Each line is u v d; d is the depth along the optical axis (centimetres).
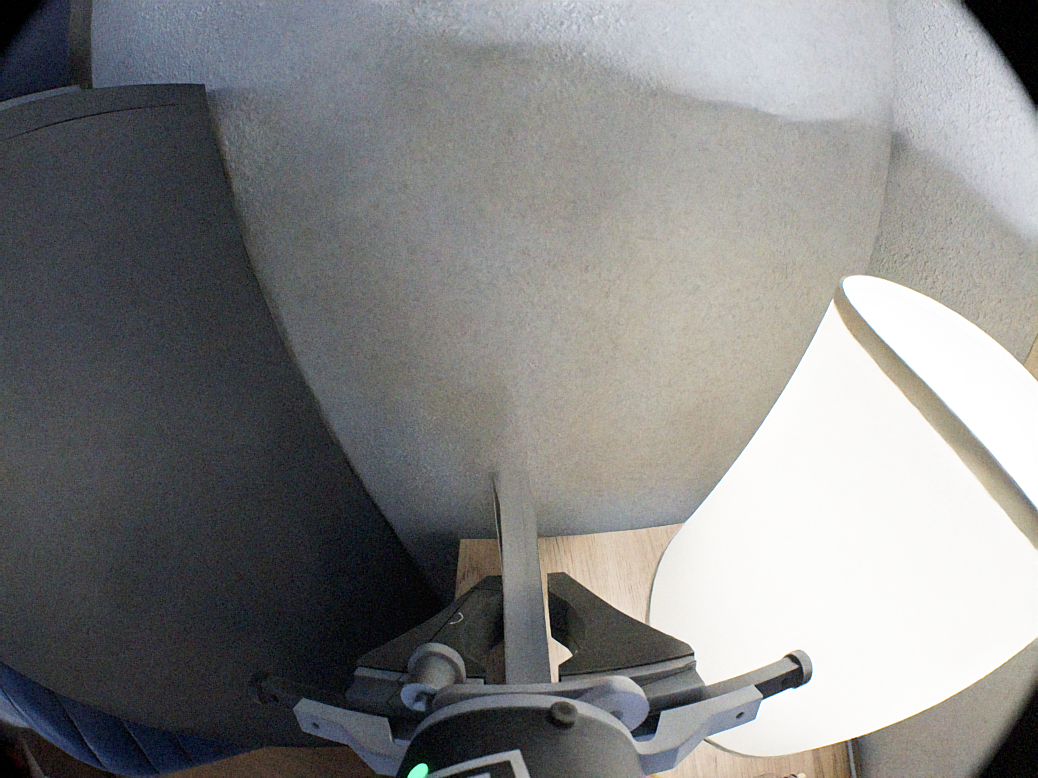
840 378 6.9
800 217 18.6
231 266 19.1
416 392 31.1
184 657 11.0
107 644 6.5
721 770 14.8
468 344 27.8
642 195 19.6
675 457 36.4
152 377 13.0
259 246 21.7
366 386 30.7
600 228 21.4
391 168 18.9
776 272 21.9
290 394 26.8
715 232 20.7
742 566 10.2
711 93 14.3
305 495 27.7
